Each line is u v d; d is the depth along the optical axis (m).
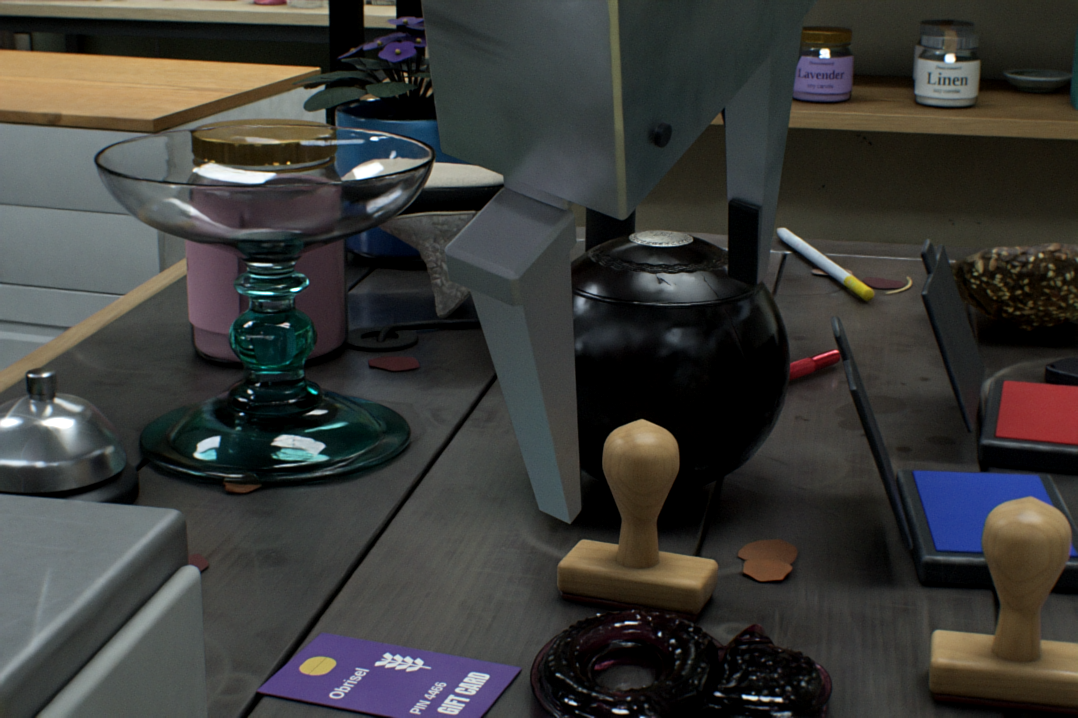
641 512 0.744
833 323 0.812
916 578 0.788
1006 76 2.561
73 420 0.844
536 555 0.809
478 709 0.668
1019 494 0.846
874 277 1.288
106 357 1.089
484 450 0.940
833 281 1.282
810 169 2.781
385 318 1.178
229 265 1.049
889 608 0.758
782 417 0.995
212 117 2.912
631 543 0.750
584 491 0.885
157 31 4.135
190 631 0.437
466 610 0.753
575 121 0.428
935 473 0.872
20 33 4.848
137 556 0.420
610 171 0.432
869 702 0.678
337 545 0.817
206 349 1.079
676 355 0.815
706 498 0.877
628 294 0.825
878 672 0.702
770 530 0.839
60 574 0.407
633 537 0.749
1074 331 1.166
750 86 0.549
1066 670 0.666
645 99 0.427
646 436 0.736
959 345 0.961
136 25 4.141
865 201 2.778
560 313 0.476
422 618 0.745
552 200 0.454
